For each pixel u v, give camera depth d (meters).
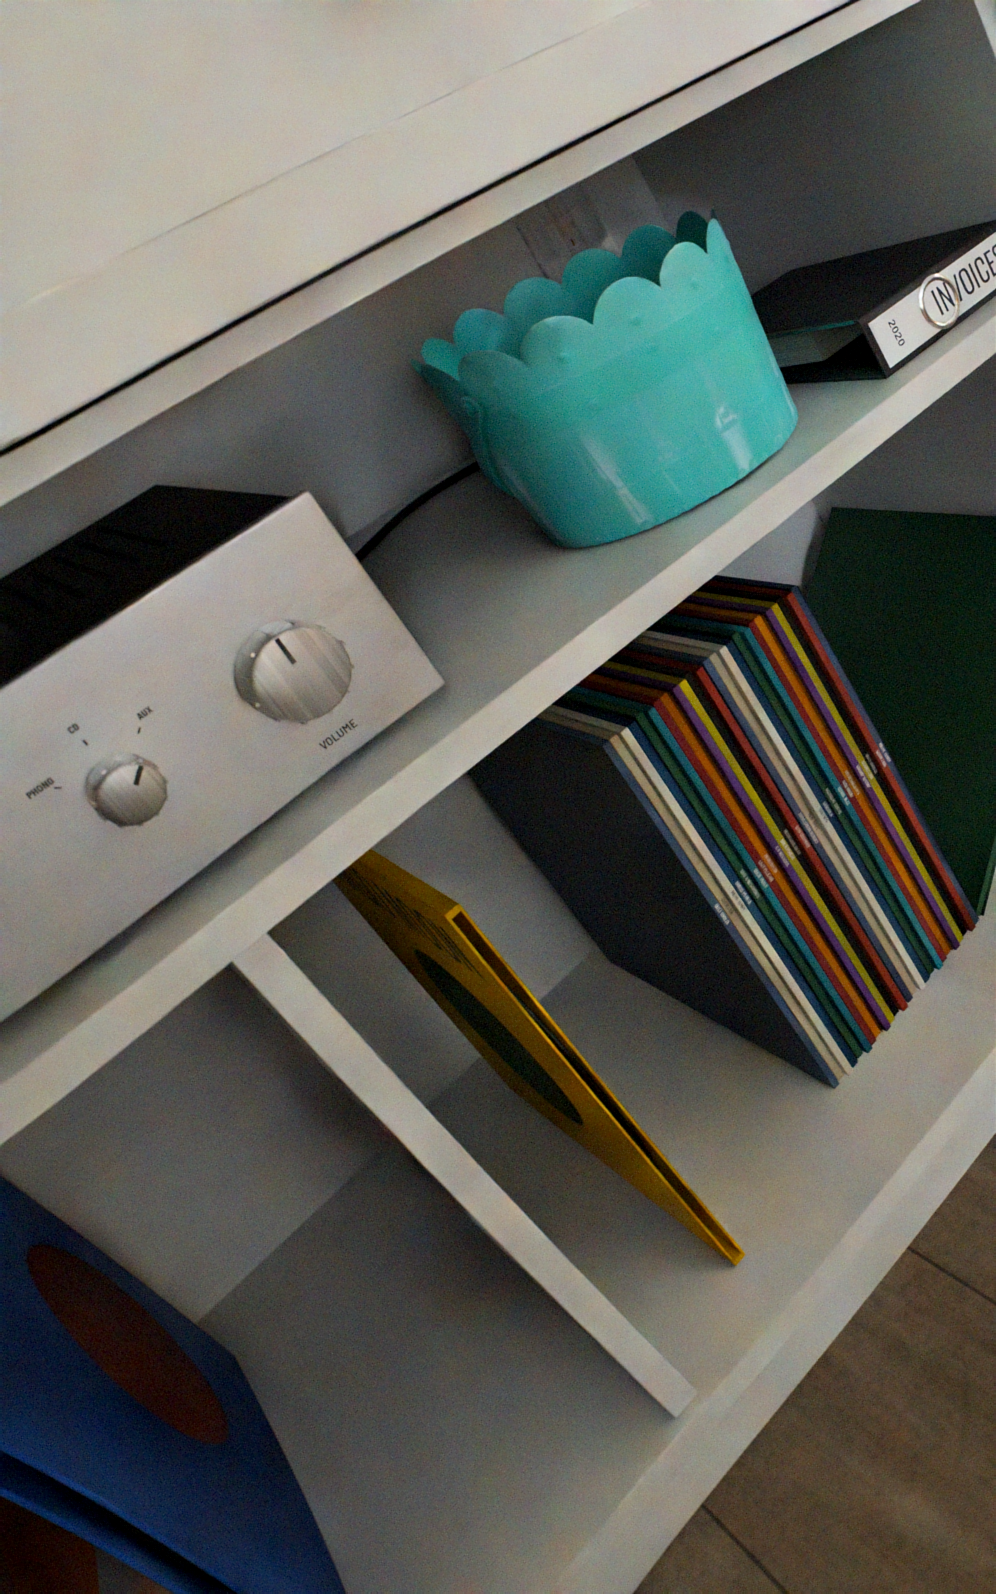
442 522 0.900
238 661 0.550
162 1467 0.634
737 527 0.695
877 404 0.758
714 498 0.729
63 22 0.459
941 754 1.047
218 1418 0.748
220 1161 0.930
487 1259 0.876
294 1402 0.831
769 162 0.994
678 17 0.625
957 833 1.012
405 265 0.566
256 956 0.552
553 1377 0.774
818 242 1.015
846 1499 0.757
